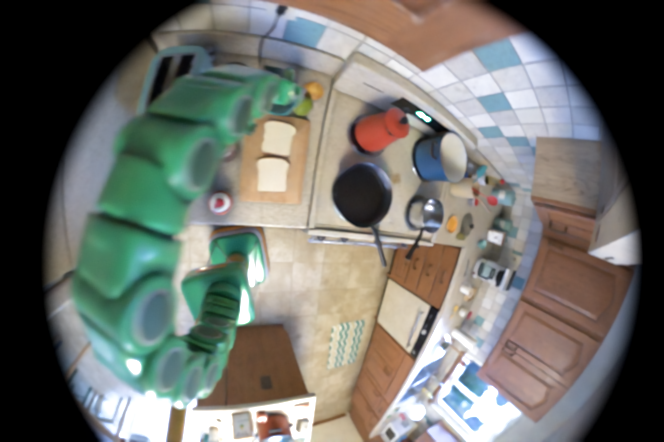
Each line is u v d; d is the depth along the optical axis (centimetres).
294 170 55.1
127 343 7.8
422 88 46.2
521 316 98.9
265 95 17.5
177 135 9.0
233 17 17.1
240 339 144.8
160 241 11.0
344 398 292.4
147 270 10.3
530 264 112.3
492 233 126.0
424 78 40.4
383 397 205.3
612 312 36.3
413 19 7.4
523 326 95.8
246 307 74.7
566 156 32.4
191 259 122.3
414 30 8.7
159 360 11.7
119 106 16.5
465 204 103.1
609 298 39.6
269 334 161.0
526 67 17.1
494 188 116.8
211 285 62.6
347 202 68.0
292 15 20.1
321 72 45.5
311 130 53.5
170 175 9.9
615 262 19.0
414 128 70.4
